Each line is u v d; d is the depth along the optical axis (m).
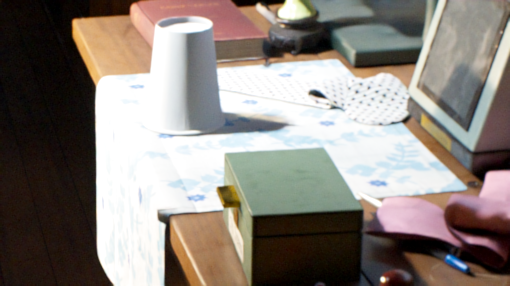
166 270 3.041
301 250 1.214
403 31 1.830
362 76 1.745
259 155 1.323
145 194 1.467
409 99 1.579
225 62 1.811
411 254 1.278
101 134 1.753
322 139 1.547
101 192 1.788
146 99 1.685
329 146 1.528
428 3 1.767
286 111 1.632
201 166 1.483
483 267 1.249
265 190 1.246
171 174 1.465
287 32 1.825
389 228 1.285
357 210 1.204
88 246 3.164
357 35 1.820
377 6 1.942
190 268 1.288
